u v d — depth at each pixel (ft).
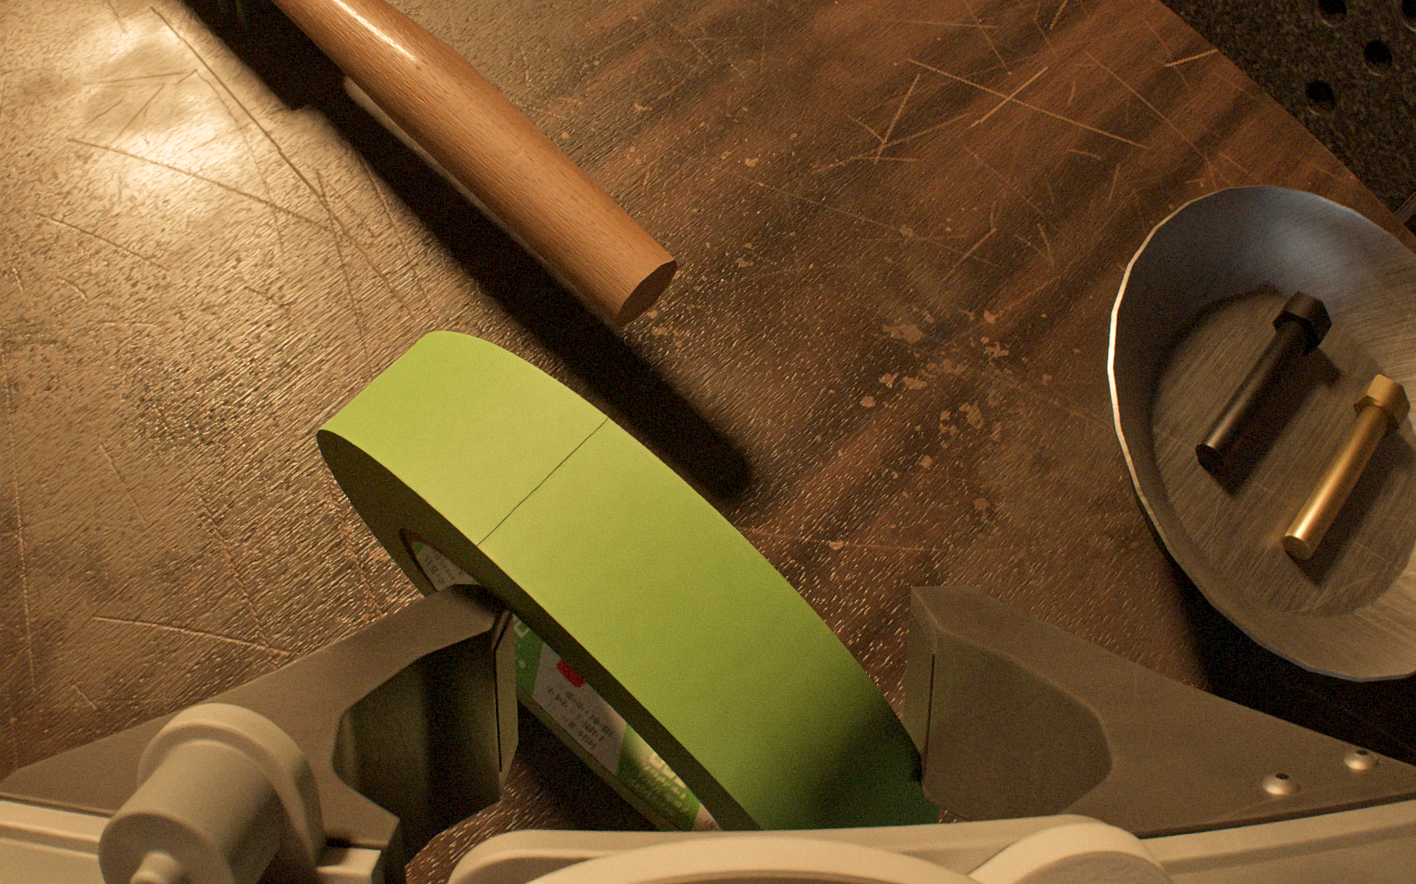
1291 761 0.342
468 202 1.004
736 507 0.917
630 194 1.023
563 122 1.048
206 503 0.874
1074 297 1.027
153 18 1.063
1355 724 0.887
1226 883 0.288
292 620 0.845
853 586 0.900
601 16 1.104
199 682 0.817
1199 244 0.967
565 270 0.853
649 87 1.073
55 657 0.809
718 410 0.948
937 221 1.044
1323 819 0.305
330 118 1.028
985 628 0.494
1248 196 0.964
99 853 0.247
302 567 0.862
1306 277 1.002
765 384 0.961
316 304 0.952
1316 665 0.790
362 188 1.001
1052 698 0.428
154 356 0.918
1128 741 0.371
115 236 0.960
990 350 0.995
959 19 1.151
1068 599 0.911
